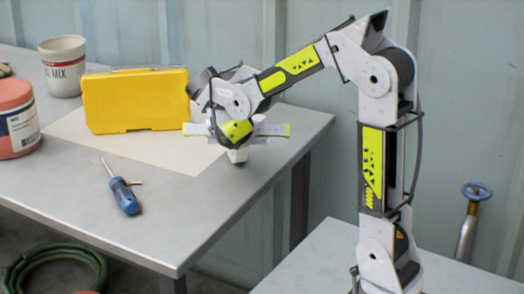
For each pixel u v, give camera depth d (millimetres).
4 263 1834
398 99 789
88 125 1297
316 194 1550
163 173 1173
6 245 1916
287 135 1067
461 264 1041
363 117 785
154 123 1316
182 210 1062
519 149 1230
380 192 805
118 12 1620
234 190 1119
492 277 1007
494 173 1285
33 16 1796
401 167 838
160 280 1024
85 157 1228
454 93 1257
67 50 1427
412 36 1240
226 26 1470
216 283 1772
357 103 1383
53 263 1842
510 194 1278
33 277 1780
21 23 1834
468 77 1227
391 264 838
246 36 1454
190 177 1160
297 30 1380
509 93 1196
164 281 1019
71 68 1458
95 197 1098
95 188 1125
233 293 1734
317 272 1032
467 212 1237
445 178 1350
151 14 1567
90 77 1254
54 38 1514
